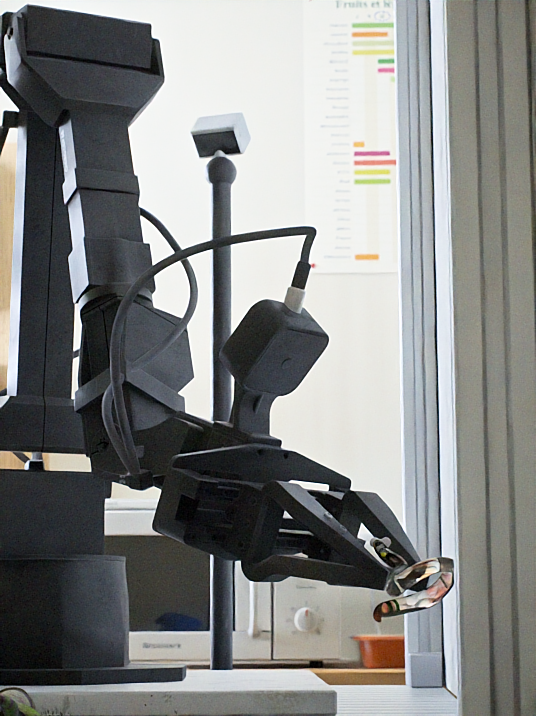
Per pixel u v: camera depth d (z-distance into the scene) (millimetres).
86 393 1033
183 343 1081
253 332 949
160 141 3344
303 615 2777
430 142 1462
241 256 3306
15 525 1158
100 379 1026
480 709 590
